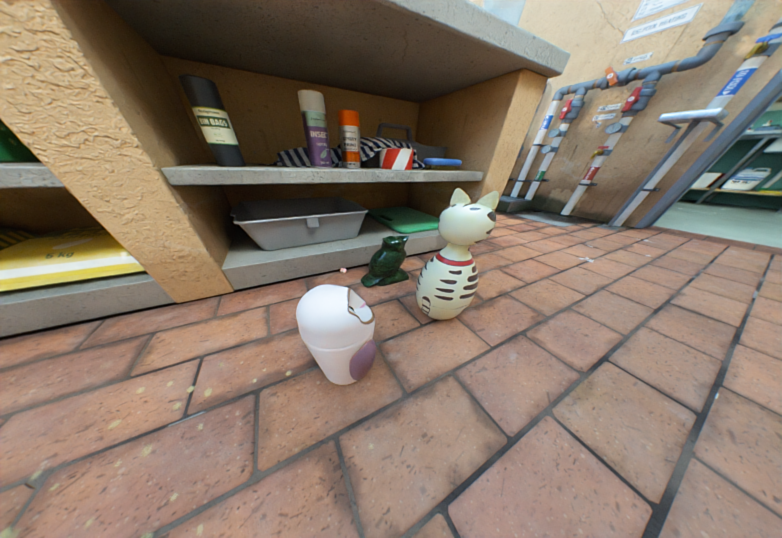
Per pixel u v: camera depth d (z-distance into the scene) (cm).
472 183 78.6
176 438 26.5
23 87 25.8
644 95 106.4
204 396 31.2
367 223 91.6
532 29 147.6
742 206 229.4
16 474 23.1
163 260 43.5
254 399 31.1
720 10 90.6
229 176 41.3
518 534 20.5
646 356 40.5
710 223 147.9
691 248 98.4
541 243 97.9
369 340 26.3
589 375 36.6
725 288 65.3
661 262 82.3
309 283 60.2
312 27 41.3
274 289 57.0
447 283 37.7
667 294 61.1
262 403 30.6
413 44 46.0
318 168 54.4
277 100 70.4
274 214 79.9
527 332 45.3
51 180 31.8
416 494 22.7
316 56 53.0
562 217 148.5
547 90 149.5
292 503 21.8
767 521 21.8
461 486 23.5
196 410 29.5
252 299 52.7
